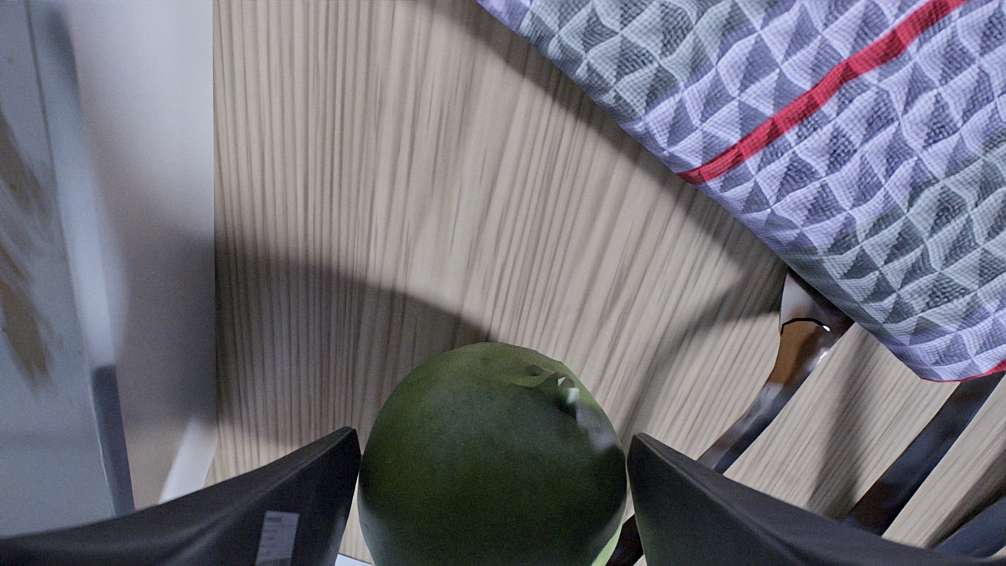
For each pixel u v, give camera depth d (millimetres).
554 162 134
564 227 142
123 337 97
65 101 71
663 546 113
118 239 89
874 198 111
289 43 124
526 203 139
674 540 107
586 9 99
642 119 114
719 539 87
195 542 68
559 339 160
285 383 175
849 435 170
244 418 184
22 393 177
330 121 132
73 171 76
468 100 128
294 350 168
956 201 109
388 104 130
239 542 79
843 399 163
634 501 133
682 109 110
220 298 161
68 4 66
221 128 135
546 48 108
